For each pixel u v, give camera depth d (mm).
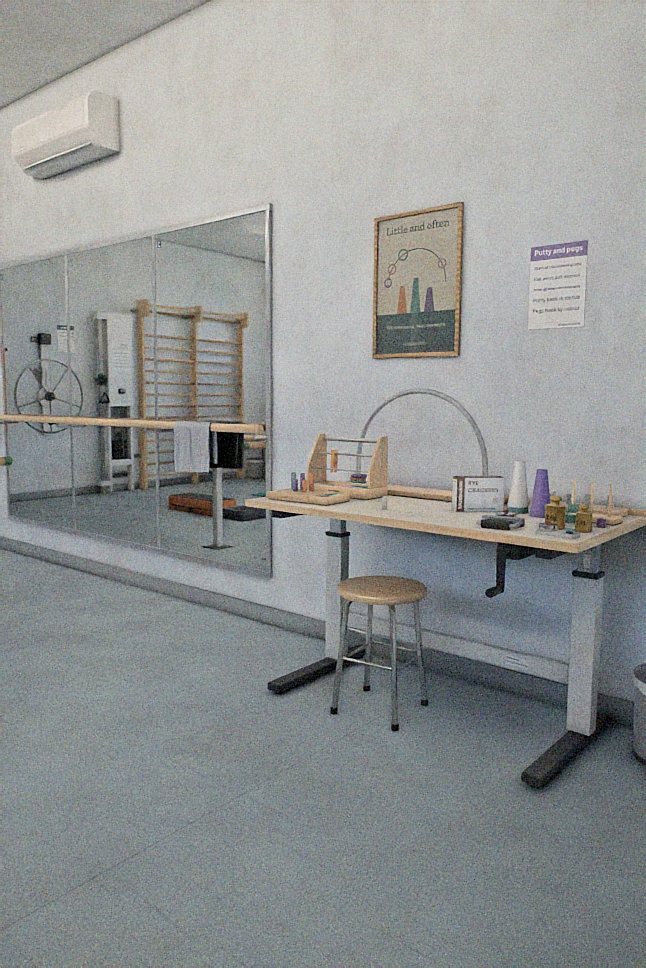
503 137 2718
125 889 1709
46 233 4783
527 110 2651
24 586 4424
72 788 2147
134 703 2746
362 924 1601
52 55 4238
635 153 2427
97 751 2373
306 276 3386
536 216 2661
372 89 3071
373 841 1901
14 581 4542
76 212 4543
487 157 2765
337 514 2512
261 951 1520
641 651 2546
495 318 2797
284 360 3518
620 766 2301
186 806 2057
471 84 2783
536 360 2705
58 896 1683
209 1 3648
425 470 3055
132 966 1478
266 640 3472
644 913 1642
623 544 2556
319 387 3390
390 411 3144
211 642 3437
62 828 1948
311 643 3434
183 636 3521
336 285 3278
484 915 1631
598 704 2647
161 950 1521
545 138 2617
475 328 2854
